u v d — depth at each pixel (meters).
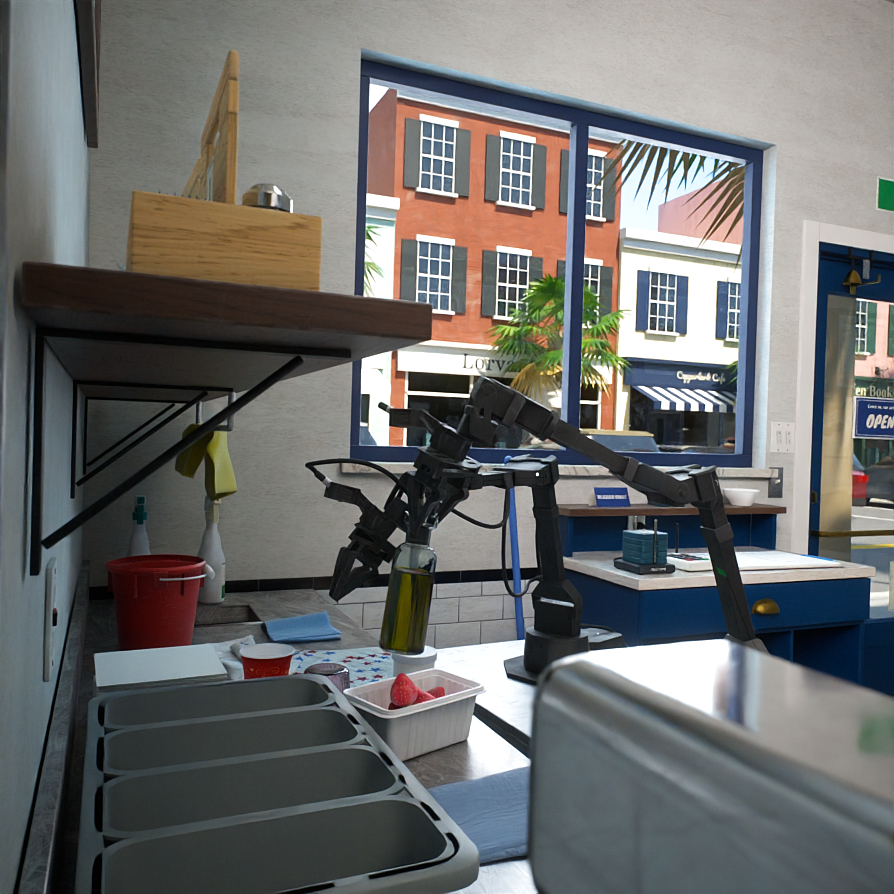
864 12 3.073
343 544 2.288
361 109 2.346
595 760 0.189
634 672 0.203
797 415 2.971
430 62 2.363
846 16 3.036
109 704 0.964
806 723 0.170
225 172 0.562
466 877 0.615
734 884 0.147
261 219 0.564
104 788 0.732
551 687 0.213
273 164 2.185
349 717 0.931
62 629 1.158
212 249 0.551
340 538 2.284
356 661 1.486
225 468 1.701
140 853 0.639
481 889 0.752
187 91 2.091
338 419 2.274
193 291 0.509
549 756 0.208
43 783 0.728
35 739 0.724
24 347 0.539
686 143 2.826
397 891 0.591
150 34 2.052
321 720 0.954
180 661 1.136
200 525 2.128
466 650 1.723
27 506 0.588
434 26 2.365
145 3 2.046
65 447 1.104
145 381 1.173
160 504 2.087
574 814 0.196
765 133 2.890
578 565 2.354
